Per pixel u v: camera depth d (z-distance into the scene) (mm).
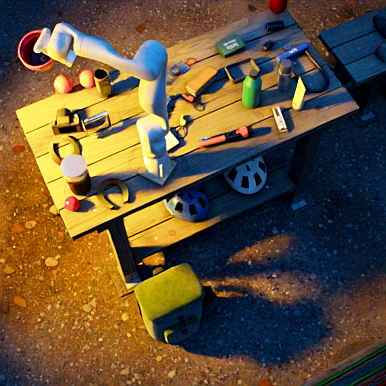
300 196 3344
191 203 3041
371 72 3239
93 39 2000
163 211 3138
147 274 3246
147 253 3044
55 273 3260
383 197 3427
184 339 3107
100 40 1997
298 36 2922
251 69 2835
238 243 3326
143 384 3011
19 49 2337
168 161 2554
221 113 2738
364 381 2454
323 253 3295
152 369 3042
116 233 2717
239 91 2788
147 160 2491
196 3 4046
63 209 2547
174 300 2719
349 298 3189
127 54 3872
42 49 2196
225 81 2812
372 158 3540
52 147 2655
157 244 3064
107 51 1973
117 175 2612
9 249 3320
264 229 3357
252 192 3136
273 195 3172
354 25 3377
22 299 3195
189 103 2762
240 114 2735
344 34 3349
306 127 2705
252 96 2664
